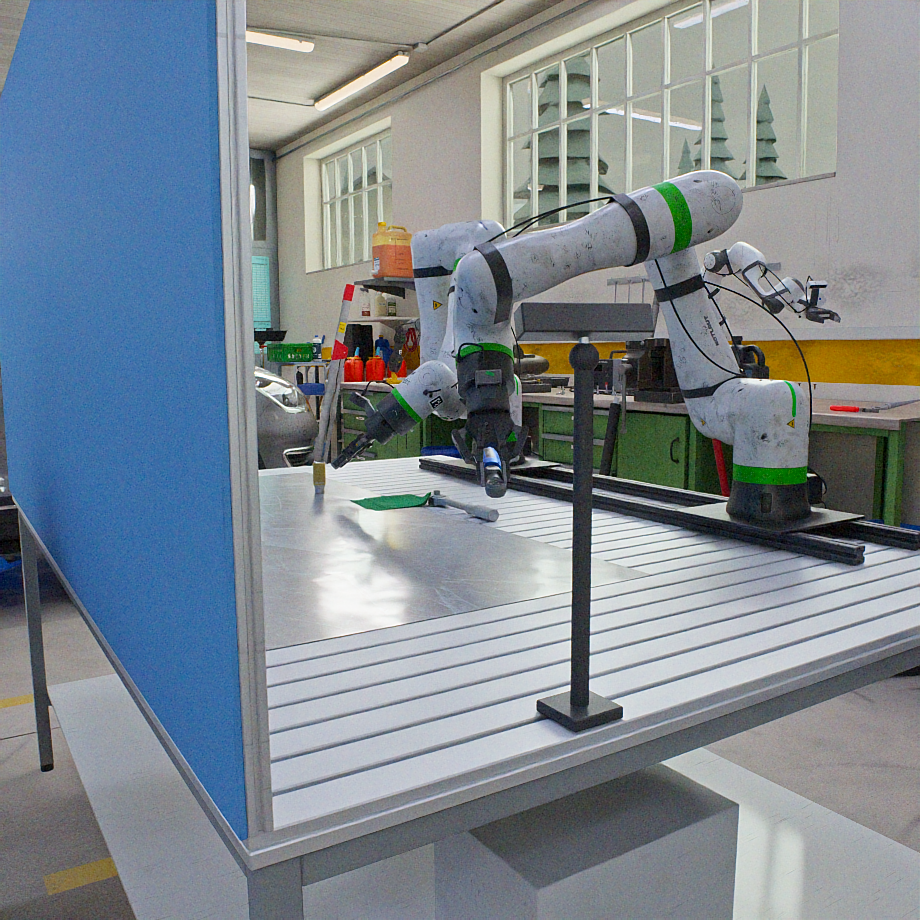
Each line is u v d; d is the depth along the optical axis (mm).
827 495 4285
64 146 1060
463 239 2241
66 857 1888
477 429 1469
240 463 583
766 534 1517
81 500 1127
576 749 778
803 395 1559
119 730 2026
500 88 6556
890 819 2014
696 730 873
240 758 603
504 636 1064
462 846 1247
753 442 1574
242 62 554
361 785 691
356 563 1420
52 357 1278
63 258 1120
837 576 1312
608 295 5492
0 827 2005
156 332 704
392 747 759
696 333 1706
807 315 3657
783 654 979
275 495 2097
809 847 1518
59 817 2056
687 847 1238
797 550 1464
